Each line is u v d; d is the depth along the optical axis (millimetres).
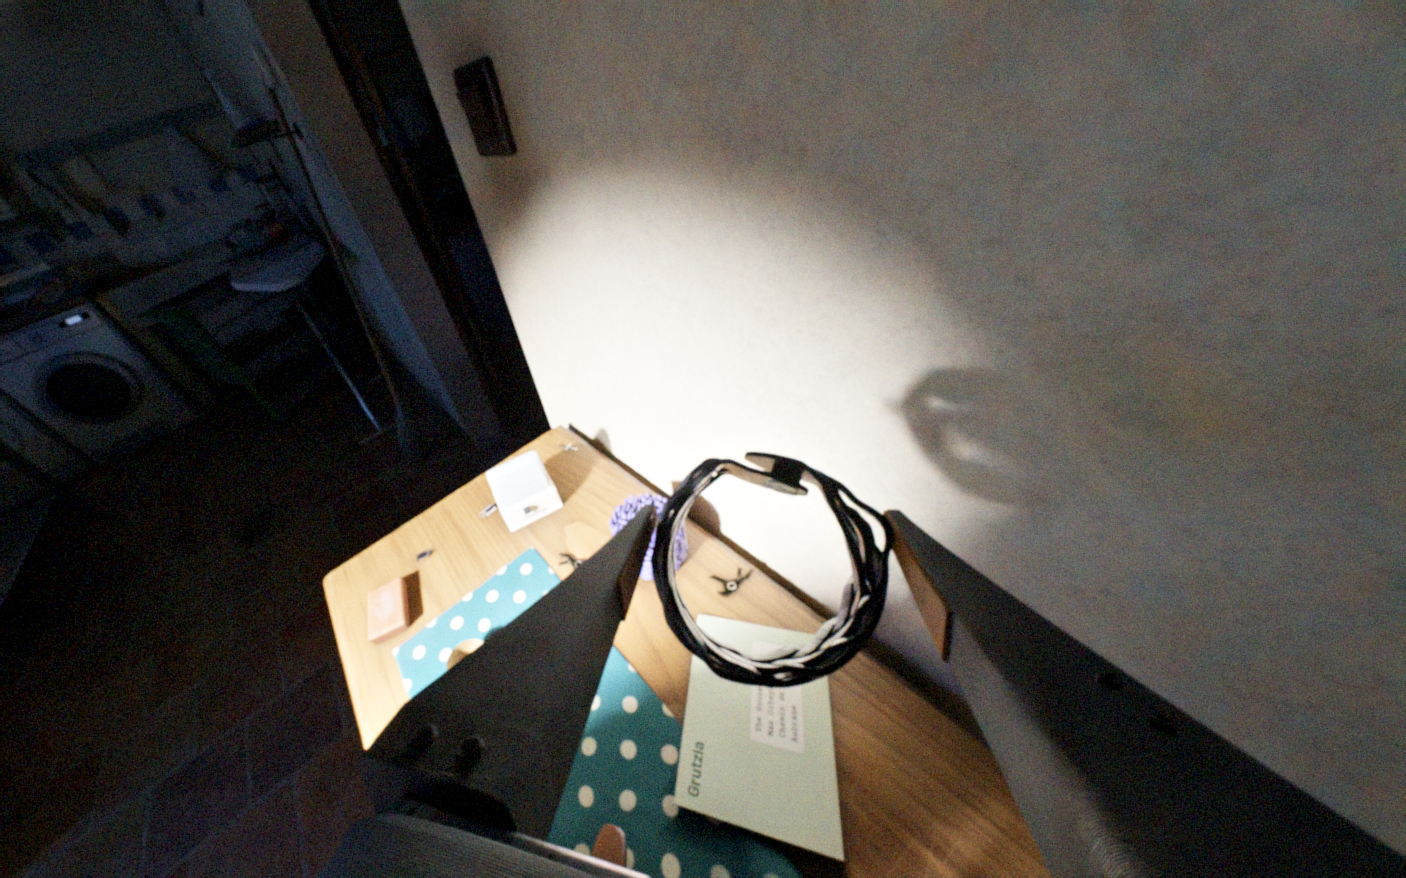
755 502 462
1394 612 166
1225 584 200
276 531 1963
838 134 228
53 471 2758
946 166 201
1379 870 50
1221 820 57
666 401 497
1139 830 57
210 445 2737
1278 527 178
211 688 1448
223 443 2715
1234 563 194
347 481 2111
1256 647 203
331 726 1260
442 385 1805
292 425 2669
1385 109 122
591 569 135
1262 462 173
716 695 404
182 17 2274
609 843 335
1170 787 61
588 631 109
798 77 229
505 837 72
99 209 2803
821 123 232
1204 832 56
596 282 483
